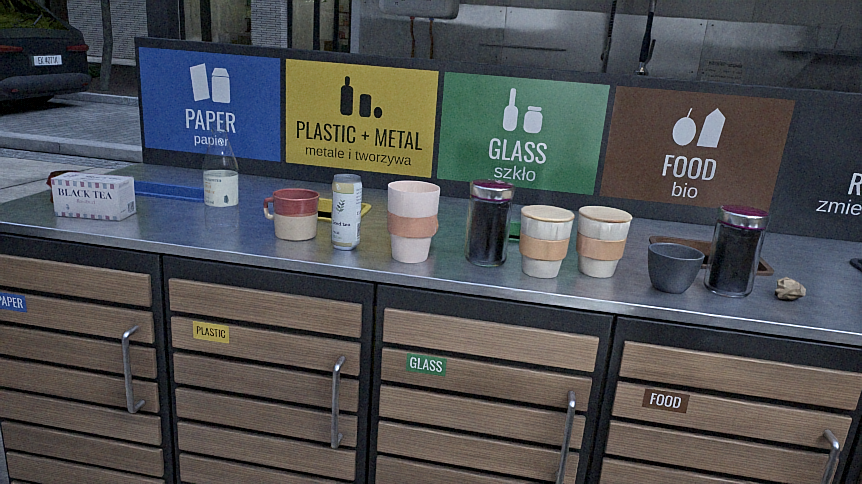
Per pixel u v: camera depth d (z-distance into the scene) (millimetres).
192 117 1669
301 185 1620
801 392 999
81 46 8790
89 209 1237
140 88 1672
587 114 1491
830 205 1455
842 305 1077
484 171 1574
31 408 1294
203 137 1681
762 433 1030
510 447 1121
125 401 1245
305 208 1184
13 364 1268
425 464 1169
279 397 1178
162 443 1275
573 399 1043
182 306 1157
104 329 1203
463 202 1569
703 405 1034
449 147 1572
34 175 5292
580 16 3196
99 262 1175
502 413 1104
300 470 1218
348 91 1576
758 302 1063
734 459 1052
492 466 1139
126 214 1263
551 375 1067
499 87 1508
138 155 5958
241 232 1226
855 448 1024
